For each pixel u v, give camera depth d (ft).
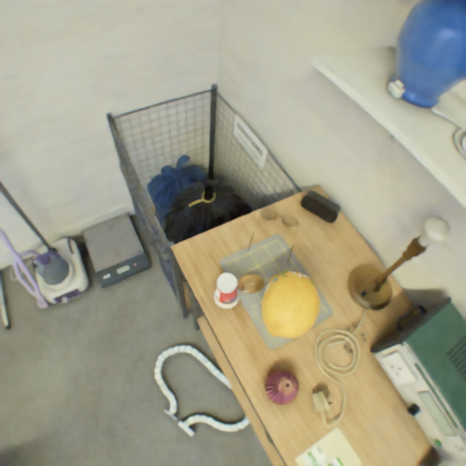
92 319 5.496
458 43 1.209
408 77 1.527
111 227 6.269
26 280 5.779
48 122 4.115
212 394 4.973
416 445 2.188
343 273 3.019
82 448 4.343
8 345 5.081
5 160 4.184
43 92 3.727
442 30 1.213
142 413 4.731
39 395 4.701
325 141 3.297
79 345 5.227
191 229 4.247
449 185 1.360
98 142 4.870
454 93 1.805
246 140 4.657
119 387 4.918
